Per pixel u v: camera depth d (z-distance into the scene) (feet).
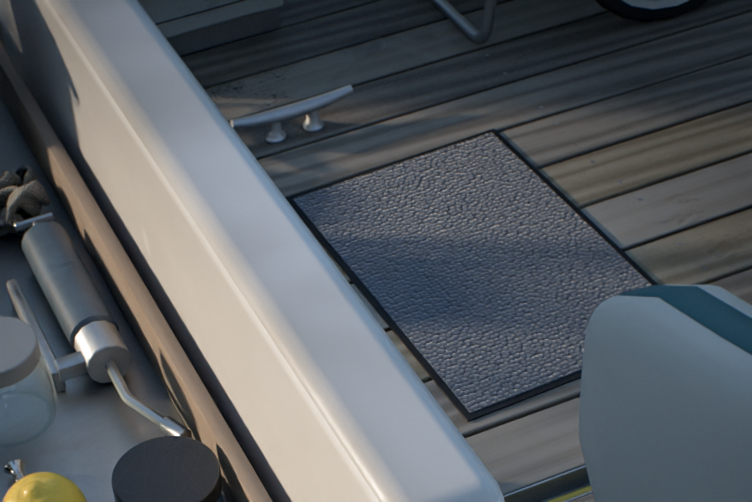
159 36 4.060
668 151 9.518
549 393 8.101
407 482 2.870
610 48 10.383
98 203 4.573
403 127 9.901
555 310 8.526
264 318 3.253
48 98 4.778
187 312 3.897
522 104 9.989
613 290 8.609
